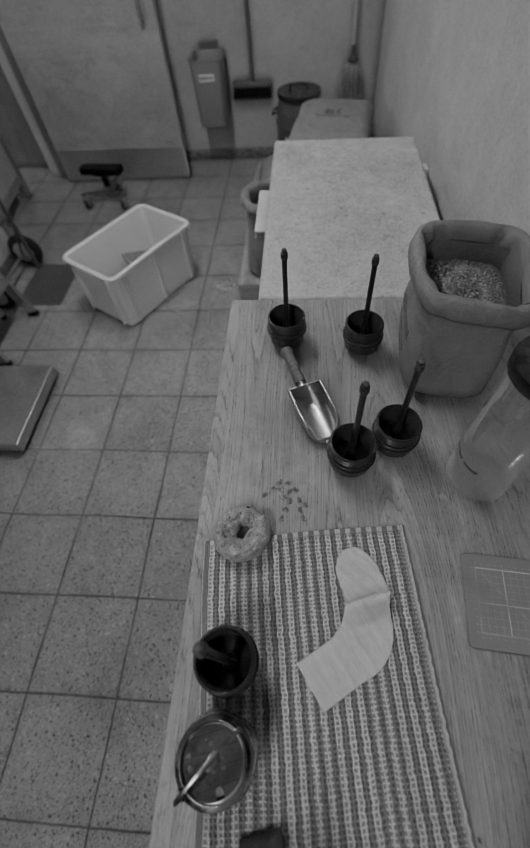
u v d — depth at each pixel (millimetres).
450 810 477
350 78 2735
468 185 1205
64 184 3178
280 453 757
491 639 572
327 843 467
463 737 516
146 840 1111
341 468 684
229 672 563
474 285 737
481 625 582
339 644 576
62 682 1329
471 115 1186
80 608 1453
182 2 2529
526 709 528
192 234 2703
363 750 512
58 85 2671
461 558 634
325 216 1232
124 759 1212
